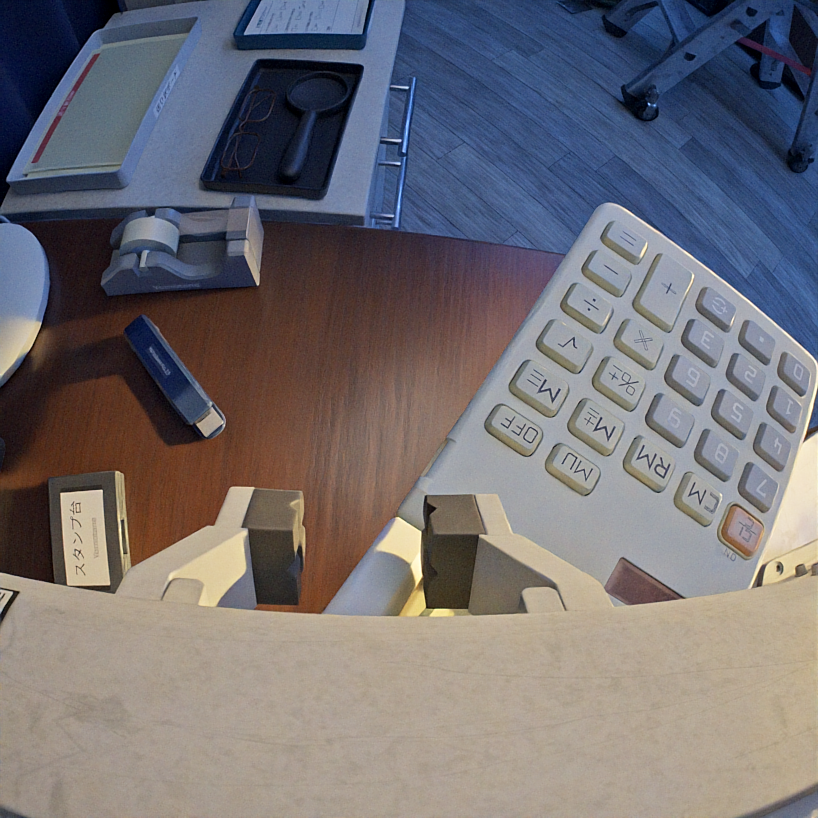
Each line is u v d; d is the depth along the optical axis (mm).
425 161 1326
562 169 1357
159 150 575
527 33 1512
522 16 1539
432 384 417
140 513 375
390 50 640
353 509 389
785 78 1625
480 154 1346
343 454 398
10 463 372
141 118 570
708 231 1355
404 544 125
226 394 403
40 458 376
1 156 537
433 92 1396
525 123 1391
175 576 82
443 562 104
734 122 1506
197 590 79
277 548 101
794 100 1614
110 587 344
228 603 96
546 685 57
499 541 100
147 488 380
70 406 389
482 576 102
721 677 56
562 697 56
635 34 1581
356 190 574
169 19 599
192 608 66
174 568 83
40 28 508
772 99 1587
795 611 66
